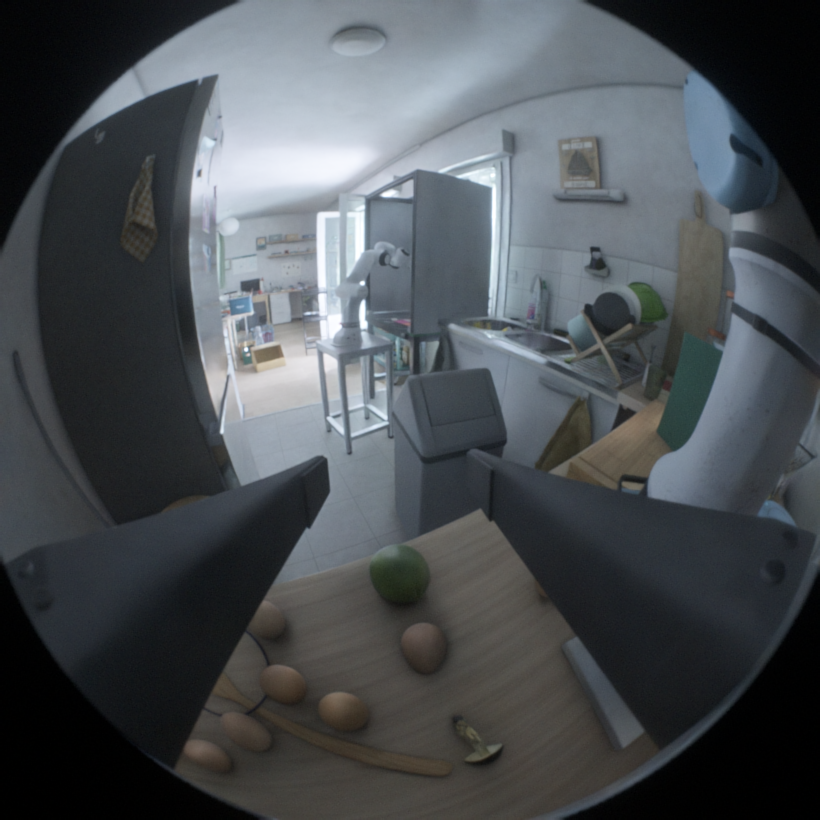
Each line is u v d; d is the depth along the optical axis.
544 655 0.202
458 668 0.203
